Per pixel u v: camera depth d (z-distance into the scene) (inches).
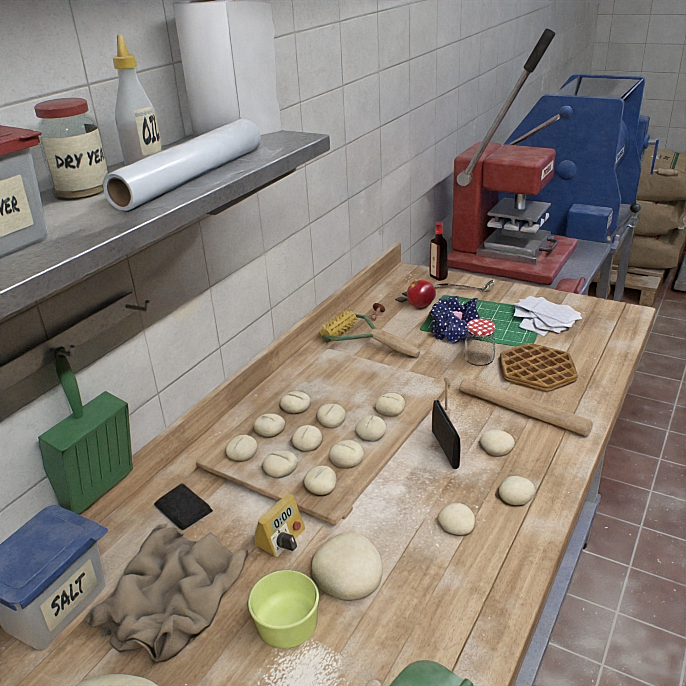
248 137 45.46
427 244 98.22
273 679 40.15
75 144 38.62
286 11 59.37
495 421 59.76
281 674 40.39
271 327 67.93
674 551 91.24
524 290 80.60
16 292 30.62
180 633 41.44
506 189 87.62
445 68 90.58
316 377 65.33
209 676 40.53
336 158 71.70
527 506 50.89
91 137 39.20
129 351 51.86
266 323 67.01
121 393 52.08
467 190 89.92
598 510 98.26
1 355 42.48
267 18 47.31
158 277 52.84
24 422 45.02
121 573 47.54
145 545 46.71
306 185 67.90
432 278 84.77
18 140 31.82
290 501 48.79
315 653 41.42
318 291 74.38
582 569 89.53
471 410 61.29
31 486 46.63
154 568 45.19
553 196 108.99
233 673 40.61
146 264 51.45
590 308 76.10
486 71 103.72
